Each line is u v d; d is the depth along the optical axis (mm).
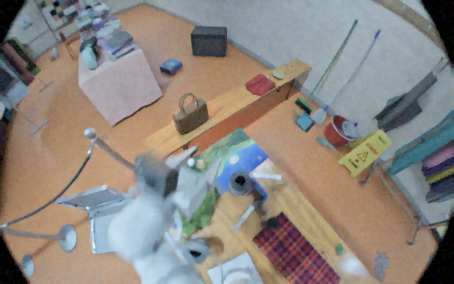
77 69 2661
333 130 1652
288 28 1772
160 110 1979
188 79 2296
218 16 2658
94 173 1511
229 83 2255
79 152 1636
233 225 668
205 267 570
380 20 860
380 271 949
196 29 2397
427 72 707
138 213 204
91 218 1237
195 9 3043
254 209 706
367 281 468
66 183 1415
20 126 1852
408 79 910
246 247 618
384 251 1058
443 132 604
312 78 1943
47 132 1785
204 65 2488
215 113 1361
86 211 1287
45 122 1854
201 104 1144
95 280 944
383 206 1328
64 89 2318
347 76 1504
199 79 2296
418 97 830
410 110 993
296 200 724
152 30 3393
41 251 945
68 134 1772
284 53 2082
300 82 2154
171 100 2070
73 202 1037
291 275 540
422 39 613
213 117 1338
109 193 1141
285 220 672
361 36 1114
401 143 1233
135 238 179
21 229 994
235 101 1437
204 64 2503
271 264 575
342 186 1489
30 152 1582
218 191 728
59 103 2115
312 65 1828
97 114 1955
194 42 2424
